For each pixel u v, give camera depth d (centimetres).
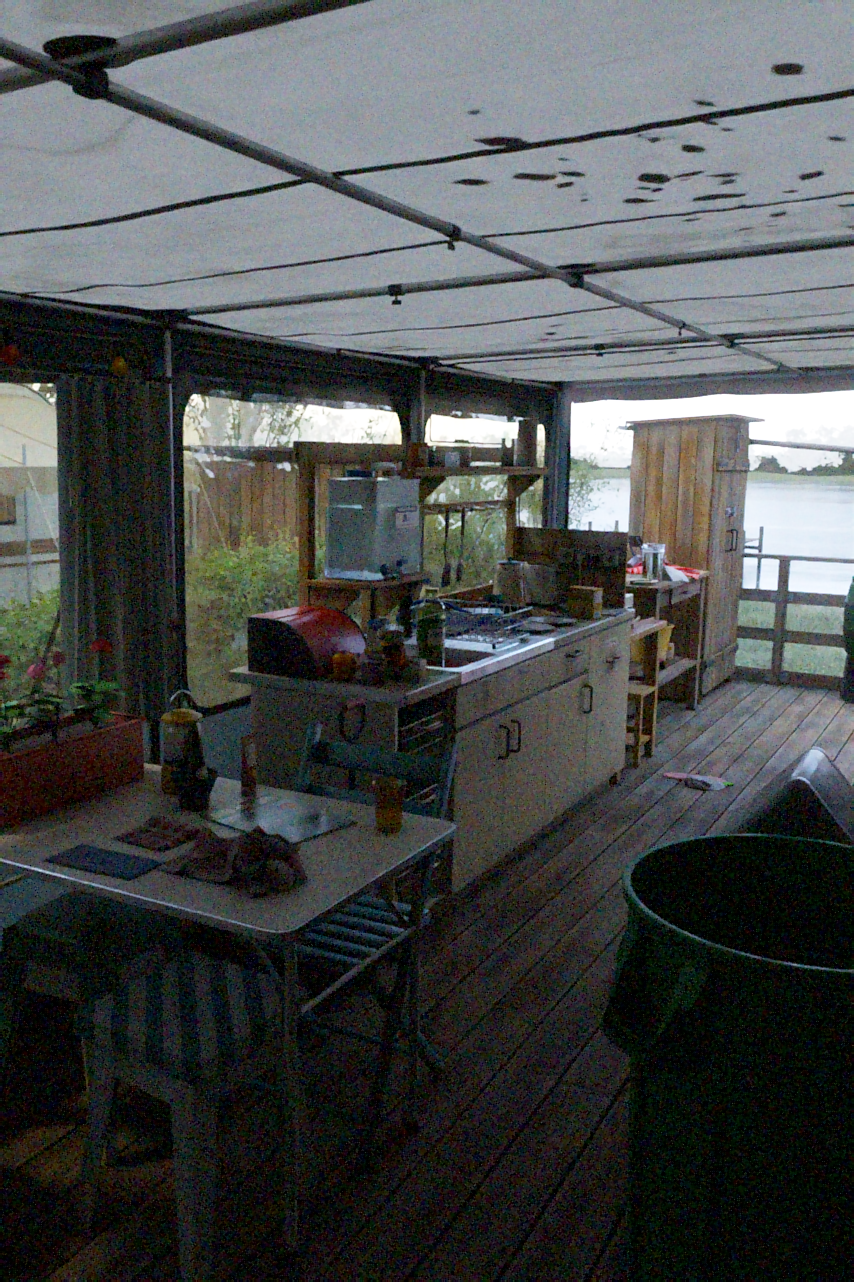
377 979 240.3
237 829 240.2
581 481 1210.0
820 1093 171.7
